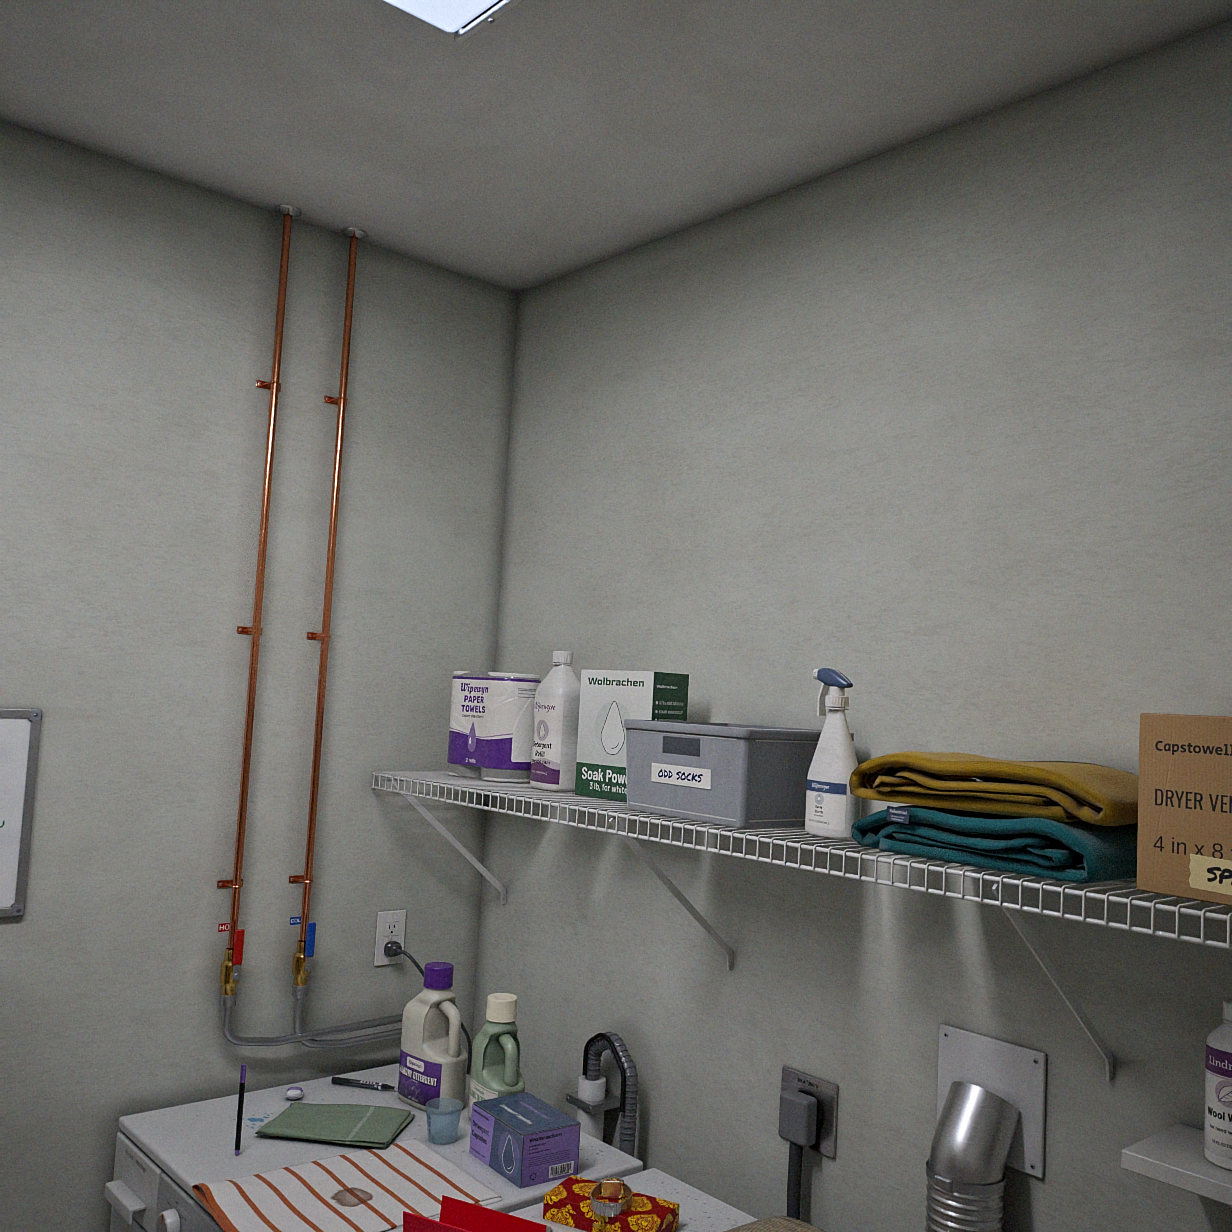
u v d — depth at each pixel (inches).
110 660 83.94
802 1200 75.19
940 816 57.78
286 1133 79.58
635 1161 79.23
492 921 103.22
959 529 70.85
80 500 82.81
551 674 89.09
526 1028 98.24
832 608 77.66
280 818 92.31
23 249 80.67
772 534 82.29
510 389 108.25
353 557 97.08
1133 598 62.37
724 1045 81.40
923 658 71.96
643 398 94.12
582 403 100.11
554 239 95.56
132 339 85.46
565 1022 94.50
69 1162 81.39
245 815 88.82
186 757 87.45
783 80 69.43
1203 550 59.84
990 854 55.29
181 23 66.78
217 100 75.49
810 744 70.97
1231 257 60.10
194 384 88.45
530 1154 74.40
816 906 76.45
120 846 84.13
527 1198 72.82
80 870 82.28
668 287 93.03
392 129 78.15
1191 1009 58.29
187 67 71.59
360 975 96.69
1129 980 60.72
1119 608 62.90
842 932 74.70
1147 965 60.10
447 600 103.15
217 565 89.35
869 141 76.31
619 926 90.65
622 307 97.18
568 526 100.05
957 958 68.35
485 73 70.44
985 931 67.16
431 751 101.72
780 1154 76.86
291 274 93.92
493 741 93.41
